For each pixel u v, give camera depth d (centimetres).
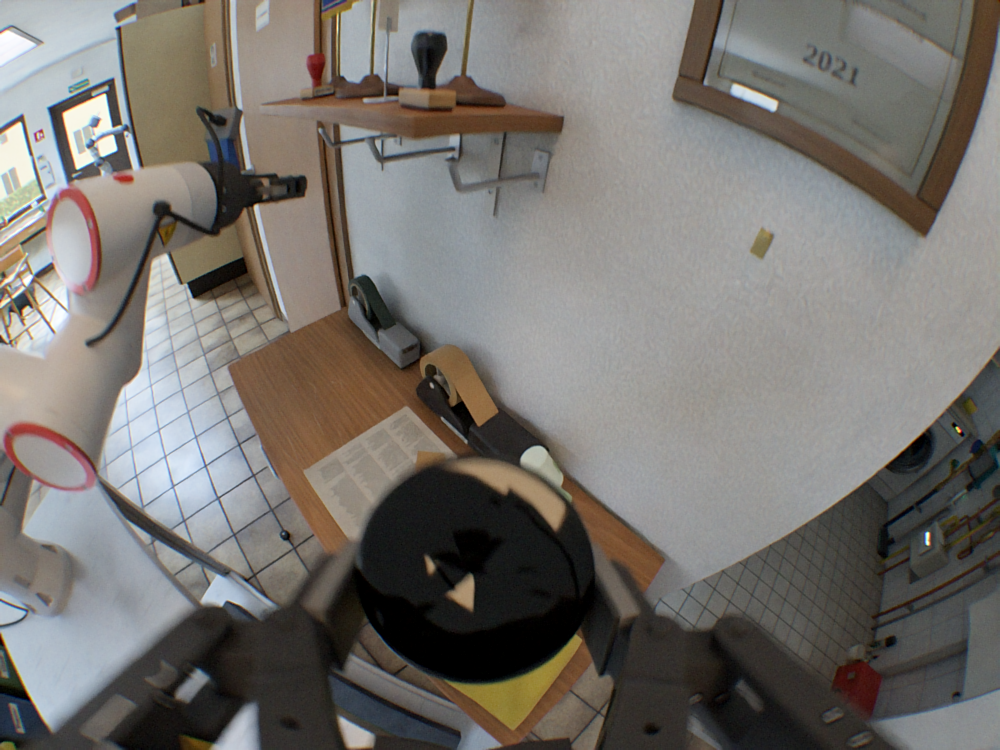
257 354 71.7
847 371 22.8
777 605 115.1
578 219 37.3
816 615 108.8
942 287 13.1
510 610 8.0
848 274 19.7
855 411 23.2
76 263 13.1
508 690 36.2
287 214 99.7
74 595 26.3
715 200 25.8
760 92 17.3
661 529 51.1
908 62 6.9
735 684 5.1
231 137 24.7
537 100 32.2
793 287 24.1
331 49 47.3
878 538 133.9
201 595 96.4
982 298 10.1
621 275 37.1
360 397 67.5
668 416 41.2
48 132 142.8
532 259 45.2
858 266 18.7
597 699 93.4
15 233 155.9
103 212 12.6
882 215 15.3
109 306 17.1
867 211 16.2
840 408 24.4
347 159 64.7
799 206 20.5
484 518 8.9
